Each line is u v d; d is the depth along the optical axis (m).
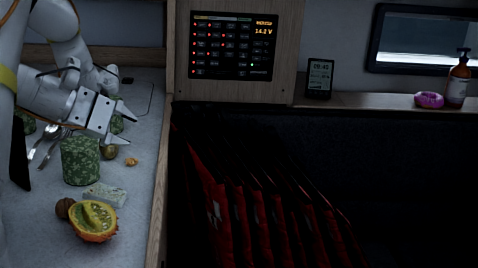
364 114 1.506
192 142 1.110
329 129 1.497
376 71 1.887
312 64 1.622
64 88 0.820
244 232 1.146
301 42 1.852
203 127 1.142
